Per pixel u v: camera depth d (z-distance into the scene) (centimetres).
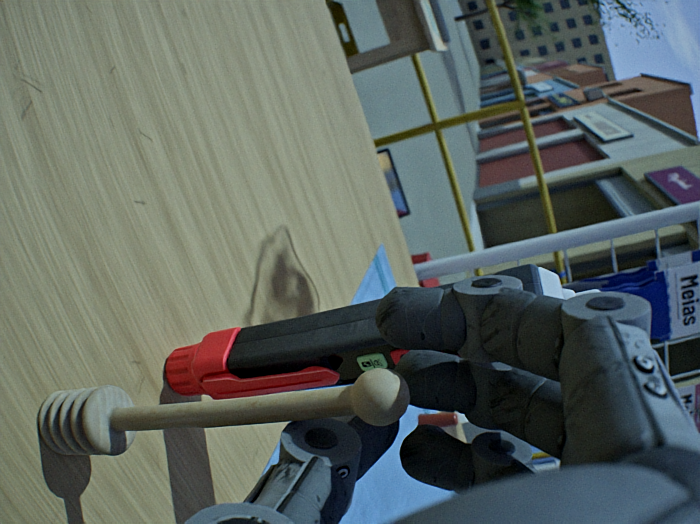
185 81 25.0
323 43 48.5
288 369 17.7
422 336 11.2
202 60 26.9
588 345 7.2
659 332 55.6
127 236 19.3
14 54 14.7
